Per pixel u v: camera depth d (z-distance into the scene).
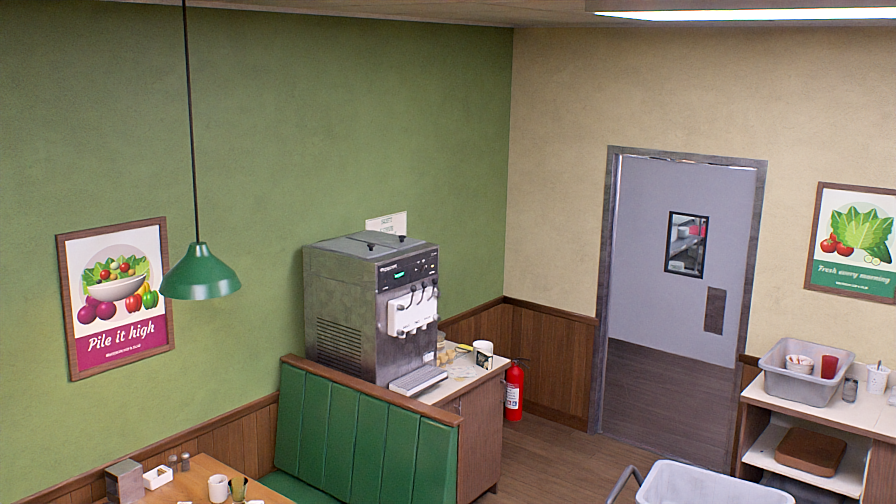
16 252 2.896
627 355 5.244
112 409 3.322
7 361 2.934
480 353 4.369
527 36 5.245
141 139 3.226
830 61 4.132
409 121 4.581
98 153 3.088
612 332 5.286
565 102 5.155
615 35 4.854
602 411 5.448
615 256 5.169
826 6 2.329
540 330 5.602
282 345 4.056
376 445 3.644
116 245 3.209
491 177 5.379
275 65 3.722
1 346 2.908
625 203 5.056
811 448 4.260
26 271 2.937
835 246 4.274
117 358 3.296
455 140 4.975
